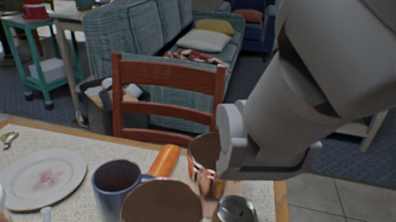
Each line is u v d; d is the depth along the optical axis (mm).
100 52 1617
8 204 465
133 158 609
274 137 191
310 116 151
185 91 1565
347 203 1454
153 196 369
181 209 352
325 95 133
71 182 518
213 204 455
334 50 111
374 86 100
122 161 466
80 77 2294
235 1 3523
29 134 669
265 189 545
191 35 2218
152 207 353
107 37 1575
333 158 1779
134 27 1656
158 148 642
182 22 2569
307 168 243
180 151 636
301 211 1395
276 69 158
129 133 963
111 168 467
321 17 114
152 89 1622
